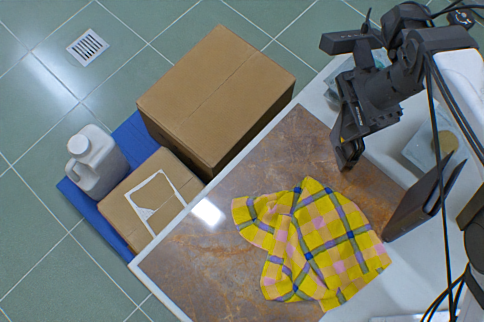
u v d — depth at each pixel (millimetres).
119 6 2096
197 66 1522
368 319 756
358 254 789
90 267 1668
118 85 1942
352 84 694
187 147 1424
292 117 888
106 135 1453
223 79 1504
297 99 905
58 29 2053
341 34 696
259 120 1481
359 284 775
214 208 824
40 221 1730
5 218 1733
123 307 1618
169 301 768
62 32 2047
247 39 2023
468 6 502
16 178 1793
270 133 876
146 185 1479
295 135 874
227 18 2065
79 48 2054
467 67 498
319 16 2070
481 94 472
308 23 2056
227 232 808
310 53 1997
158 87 1494
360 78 691
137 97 1921
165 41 2022
